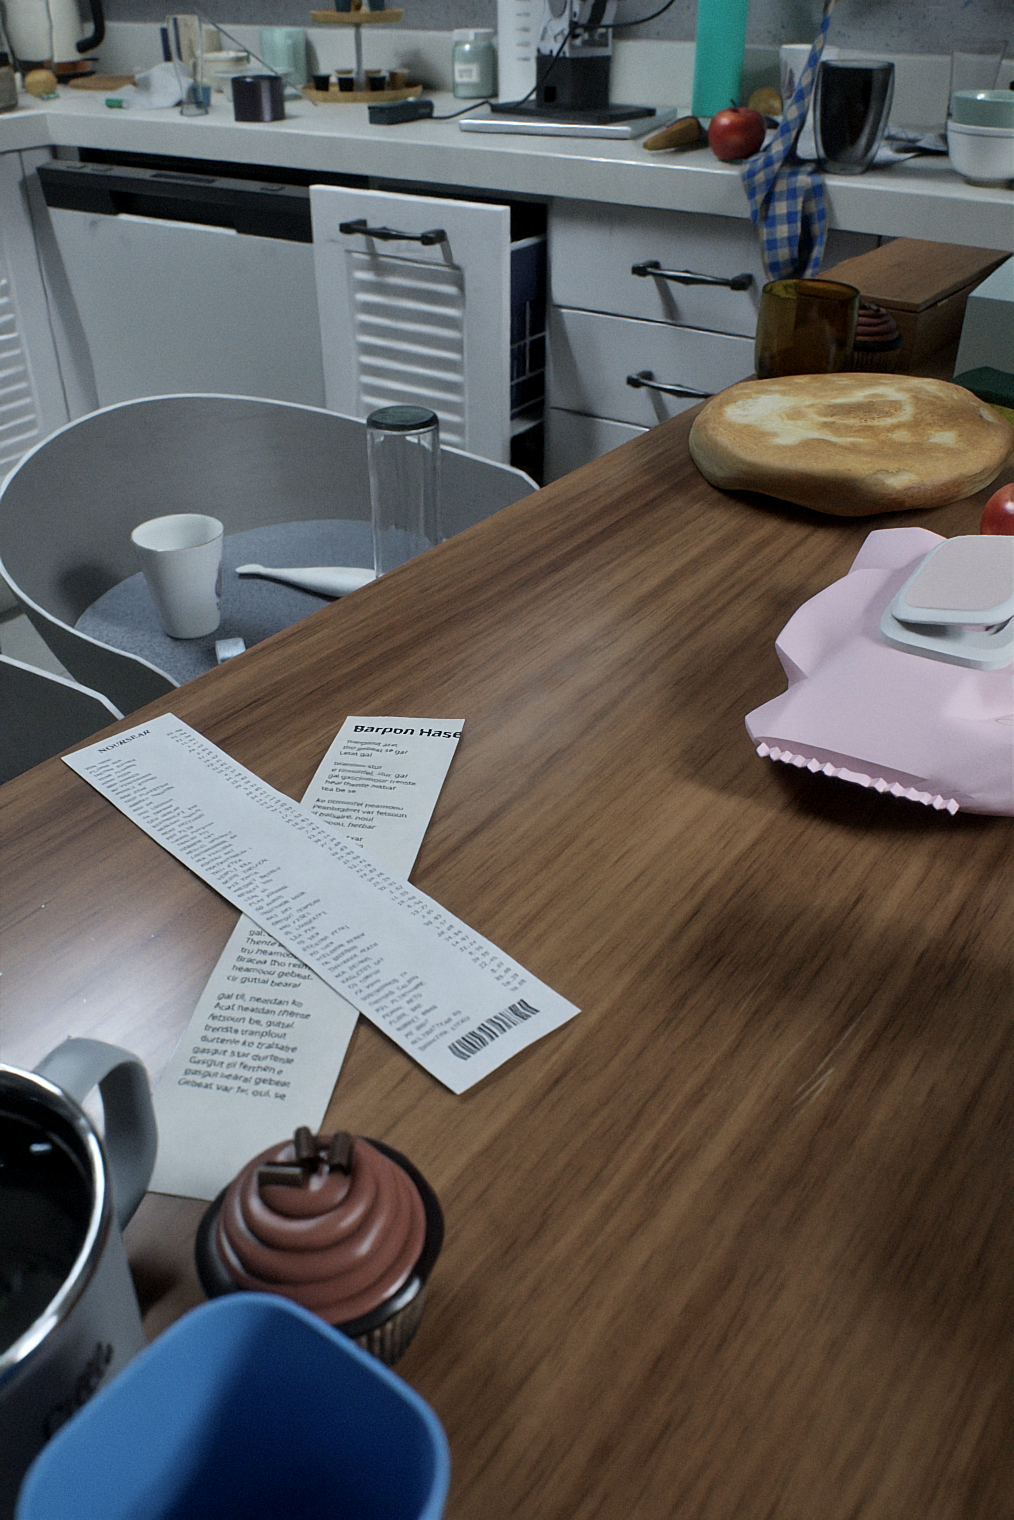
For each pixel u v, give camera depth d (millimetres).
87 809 558
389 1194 327
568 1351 345
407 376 1752
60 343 2213
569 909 500
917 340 1087
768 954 478
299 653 676
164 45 2370
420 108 1847
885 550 671
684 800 562
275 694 640
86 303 2123
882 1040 441
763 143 1636
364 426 1425
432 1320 353
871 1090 422
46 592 1220
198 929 491
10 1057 436
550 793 567
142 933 489
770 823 547
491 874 519
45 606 1207
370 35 2227
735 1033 444
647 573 757
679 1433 325
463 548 788
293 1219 316
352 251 1704
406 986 461
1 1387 249
